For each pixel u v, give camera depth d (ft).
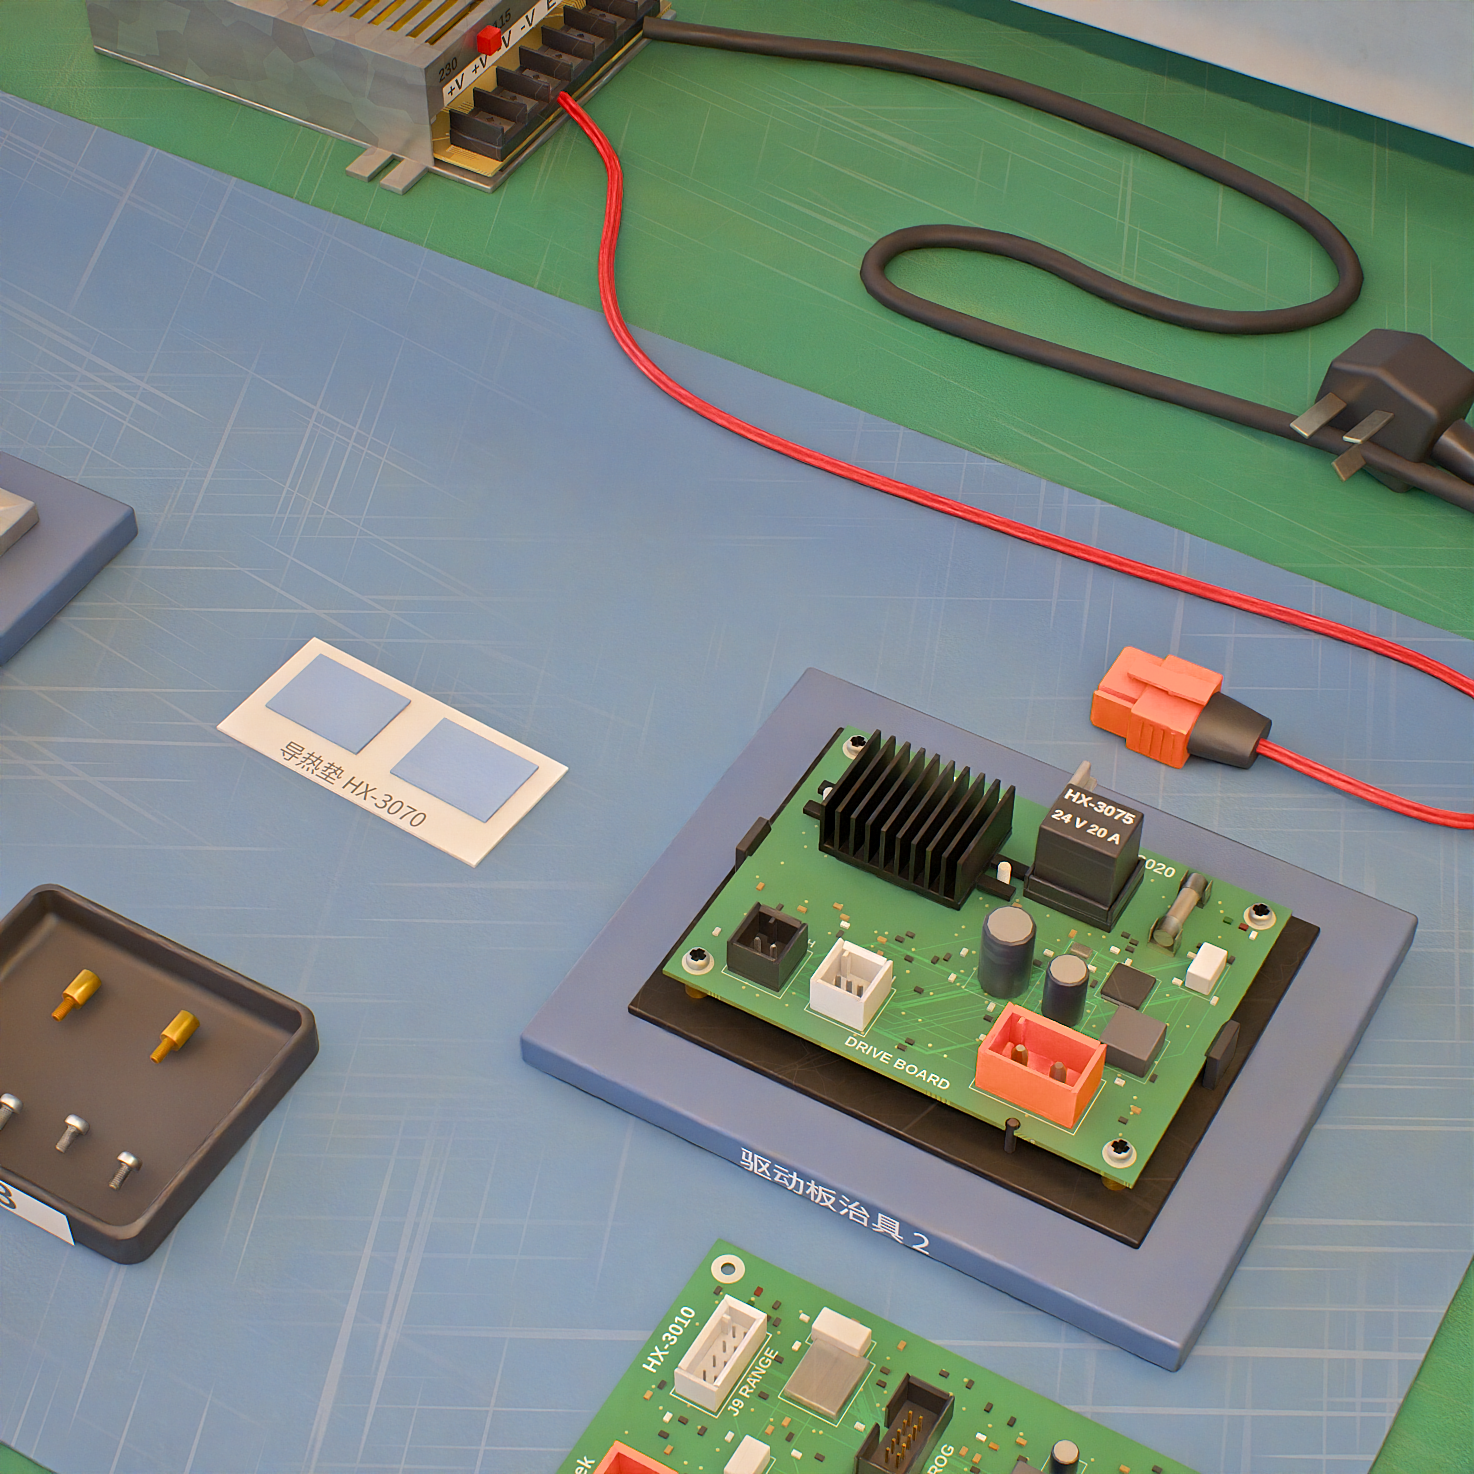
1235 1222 2.158
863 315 2.945
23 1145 2.249
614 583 2.678
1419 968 2.376
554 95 3.134
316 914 2.416
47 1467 2.075
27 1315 2.158
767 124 3.164
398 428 2.822
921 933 2.288
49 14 3.312
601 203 3.070
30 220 3.044
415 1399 2.111
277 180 3.099
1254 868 2.387
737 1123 2.219
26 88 3.215
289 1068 2.272
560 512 2.742
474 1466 2.075
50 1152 2.245
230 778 2.517
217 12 3.114
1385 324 2.936
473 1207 2.223
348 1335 2.147
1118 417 2.841
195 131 3.159
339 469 2.782
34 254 3.006
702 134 3.152
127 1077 2.292
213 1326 2.152
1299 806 2.494
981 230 3.000
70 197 3.070
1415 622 2.642
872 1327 2.145
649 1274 2.182
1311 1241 2.200
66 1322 2.154
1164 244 3.023
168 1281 2.178
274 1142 2.263
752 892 2.317
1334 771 2.480
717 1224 2.212
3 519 2.636
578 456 2.794
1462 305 2.956
